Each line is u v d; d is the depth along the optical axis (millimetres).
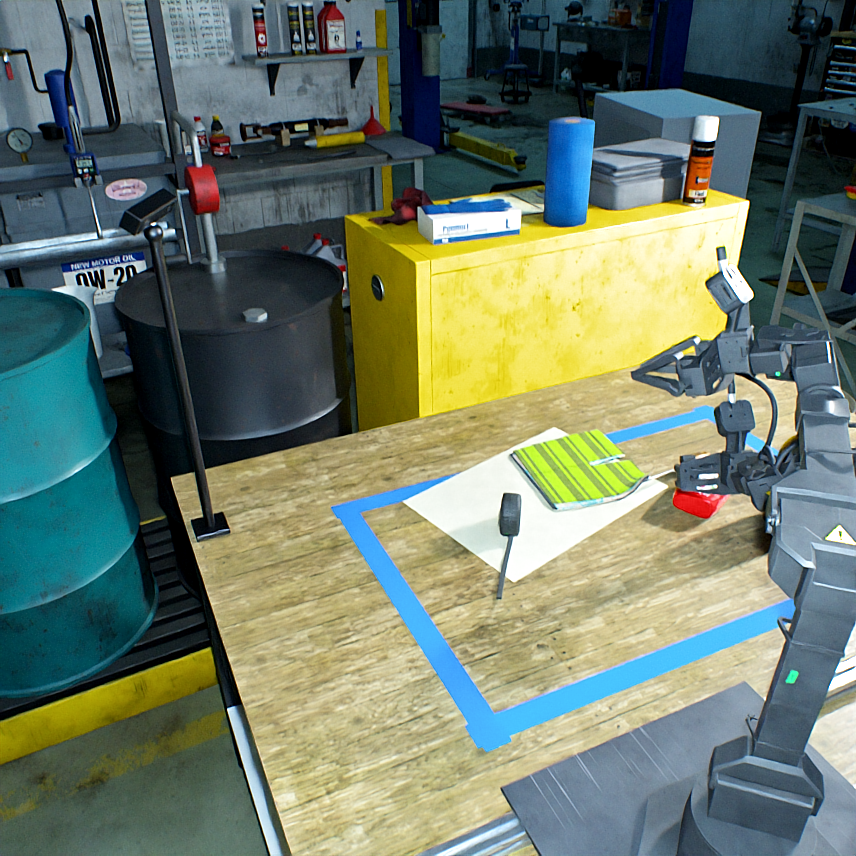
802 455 754
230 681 1862
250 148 4129
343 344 2129
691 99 5048
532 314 2148
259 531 1441
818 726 1062
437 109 8034
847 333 2893
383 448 1675
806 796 782
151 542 2553
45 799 1944
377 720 1082
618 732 1059
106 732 2109
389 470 1604
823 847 873
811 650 663
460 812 964
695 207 2279
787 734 733
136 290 2082
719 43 9396
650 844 879
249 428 1966
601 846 887
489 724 1073
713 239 2330
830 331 2953
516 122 9493
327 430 2112
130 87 3900
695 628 1219
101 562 1999
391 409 2307
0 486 1739
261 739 1059
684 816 870
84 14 3680
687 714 1038
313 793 989
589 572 1332
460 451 1661
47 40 3661
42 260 3142
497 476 1579
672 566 1342
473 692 1120
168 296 1211
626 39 9901
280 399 1960
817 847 873
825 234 5640
